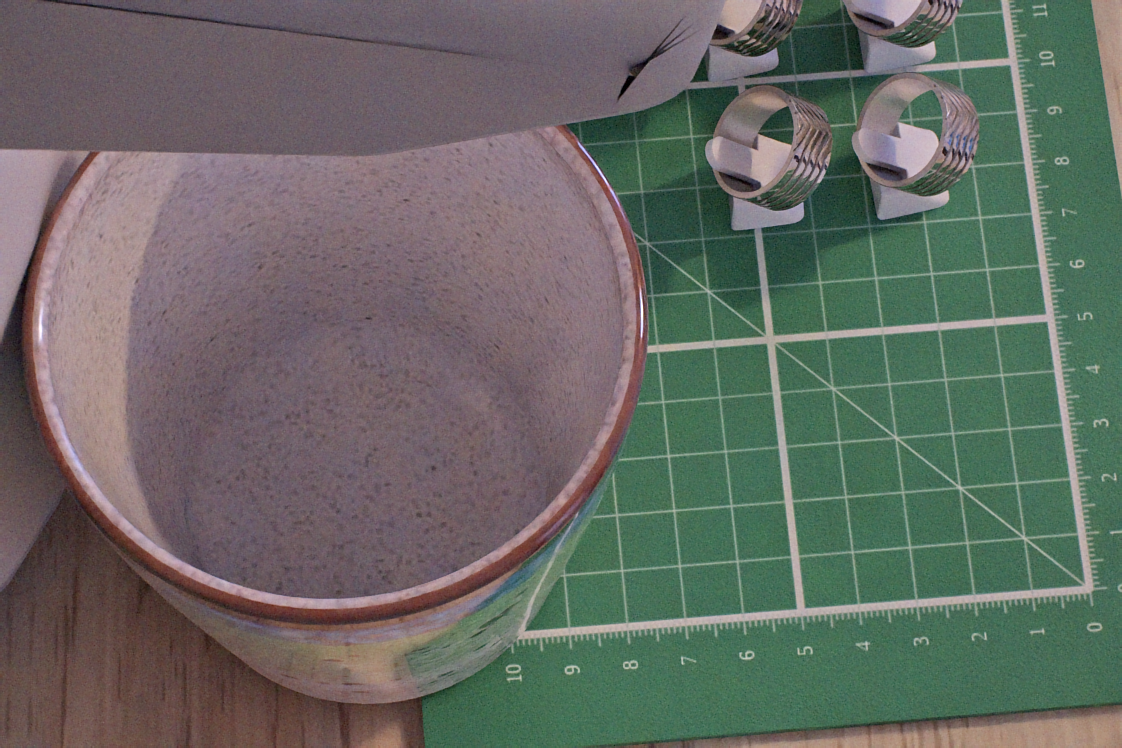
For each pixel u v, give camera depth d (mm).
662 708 558
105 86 330
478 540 557
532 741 556
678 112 595
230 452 562
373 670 505
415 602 462
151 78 329
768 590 565
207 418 559
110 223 496
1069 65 598
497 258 530
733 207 579
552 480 548
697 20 329
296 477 561
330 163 519
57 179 490
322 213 532
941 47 599
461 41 325
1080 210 589
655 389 577
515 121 342
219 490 560
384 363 568
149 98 333
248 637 483
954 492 571
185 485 553
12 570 537
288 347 564
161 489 537
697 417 575
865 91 596
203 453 559
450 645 499
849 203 589
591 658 561
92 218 489
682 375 578
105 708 560
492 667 560
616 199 482
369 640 475
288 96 334
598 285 496
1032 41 600
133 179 495
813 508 570
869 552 567
